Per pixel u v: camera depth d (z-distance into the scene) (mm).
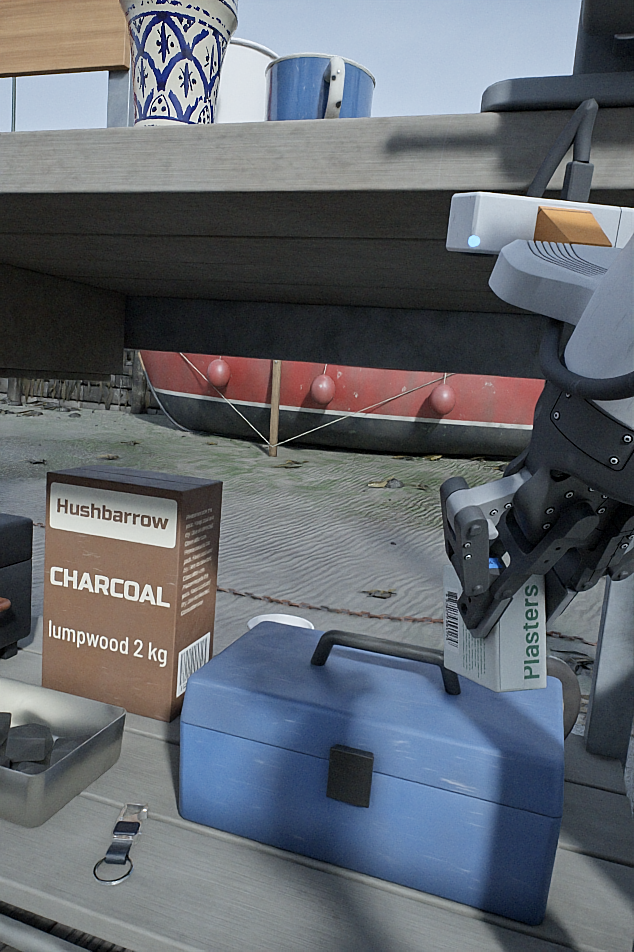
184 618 875
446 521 303
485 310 870
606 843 705
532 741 597
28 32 1078
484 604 339
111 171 428
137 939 551
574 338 257
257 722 645
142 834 662
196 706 664
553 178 349
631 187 339
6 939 786
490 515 289
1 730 777
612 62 347
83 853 630
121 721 764
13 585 986
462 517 278
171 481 895
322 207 421
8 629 987
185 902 582
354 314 938
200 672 680
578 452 256
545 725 628
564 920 597
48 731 781
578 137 315
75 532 886
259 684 664
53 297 879
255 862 636
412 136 368
